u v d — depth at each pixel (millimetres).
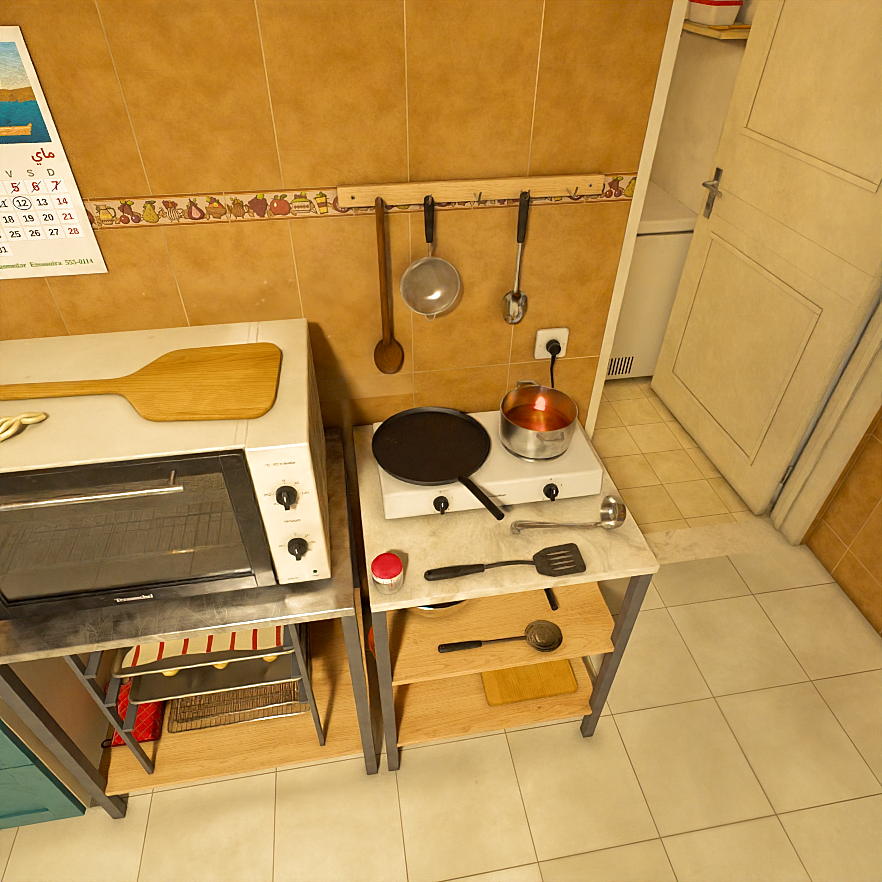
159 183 1171
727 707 1861
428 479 1329
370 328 1446
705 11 2340
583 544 1310
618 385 3160
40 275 1238
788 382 2181
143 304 1317
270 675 1503
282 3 1027
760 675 1941
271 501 1056
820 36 1874
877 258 1779
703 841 1589
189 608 1182
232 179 1188
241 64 1072
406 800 1659
